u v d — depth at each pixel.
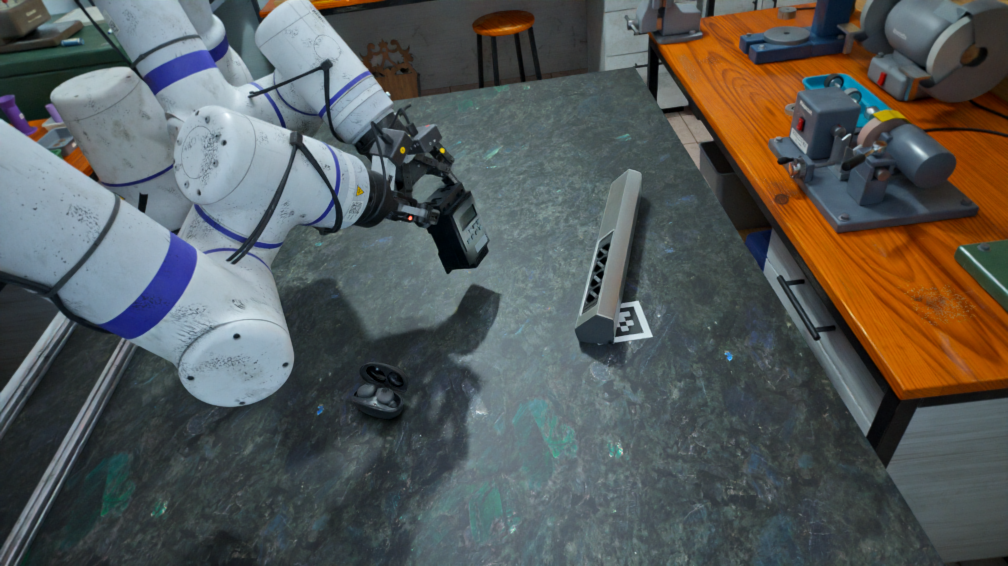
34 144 0.454
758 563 0.657
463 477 0.778
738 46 1.719
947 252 0.989
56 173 0.453
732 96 1.492
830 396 0.806
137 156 1.177
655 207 1.175
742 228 2.101
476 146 1.448
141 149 1.177
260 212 0.646
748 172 1.243
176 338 0.530
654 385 0.853
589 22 3.294
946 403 0.835
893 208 1.058
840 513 0.687
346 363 0.955
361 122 0.889
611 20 2.833
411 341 0.975
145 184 1.210
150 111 1.168
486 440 0.816
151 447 0.874
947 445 1.031
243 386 0.577
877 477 0.714
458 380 0.902
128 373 0.995
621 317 0.961
